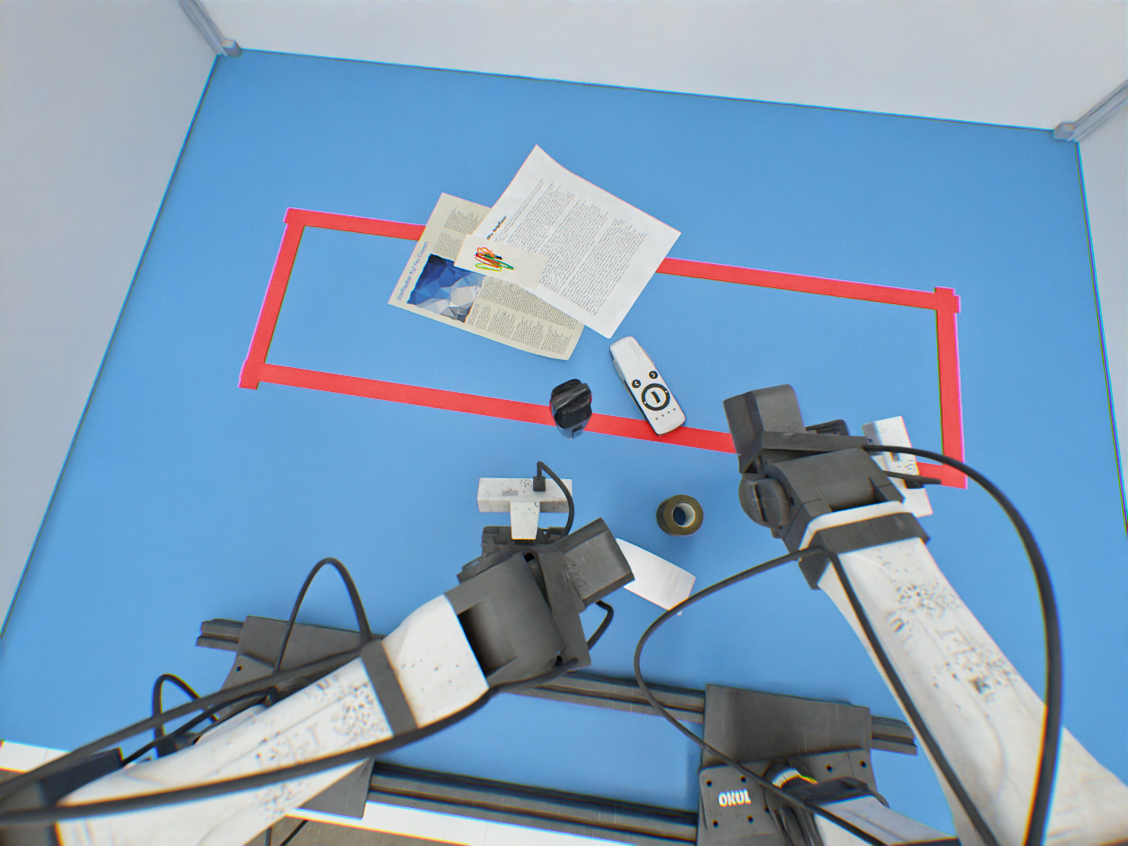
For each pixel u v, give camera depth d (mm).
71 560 691
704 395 739
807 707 606
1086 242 794
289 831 1317
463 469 716
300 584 681
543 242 801
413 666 281
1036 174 825
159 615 673
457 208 819
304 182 834
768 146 843
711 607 669
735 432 459
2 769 1358
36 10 619
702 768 586
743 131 850
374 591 677
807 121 854
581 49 817
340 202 824
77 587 682
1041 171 826
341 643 628
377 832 1314
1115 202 761
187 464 722
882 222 806
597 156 841
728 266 789
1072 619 661
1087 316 764
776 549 686
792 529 369
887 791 616
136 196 780
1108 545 683
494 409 737
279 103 873
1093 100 785
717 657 654
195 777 230
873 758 624
